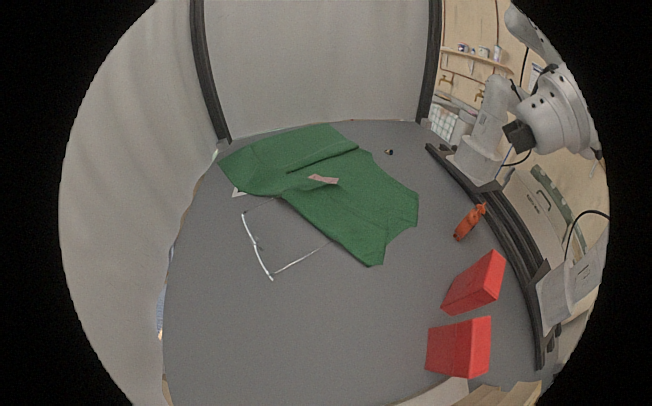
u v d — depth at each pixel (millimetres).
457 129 905
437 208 309
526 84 357
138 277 140
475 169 313
